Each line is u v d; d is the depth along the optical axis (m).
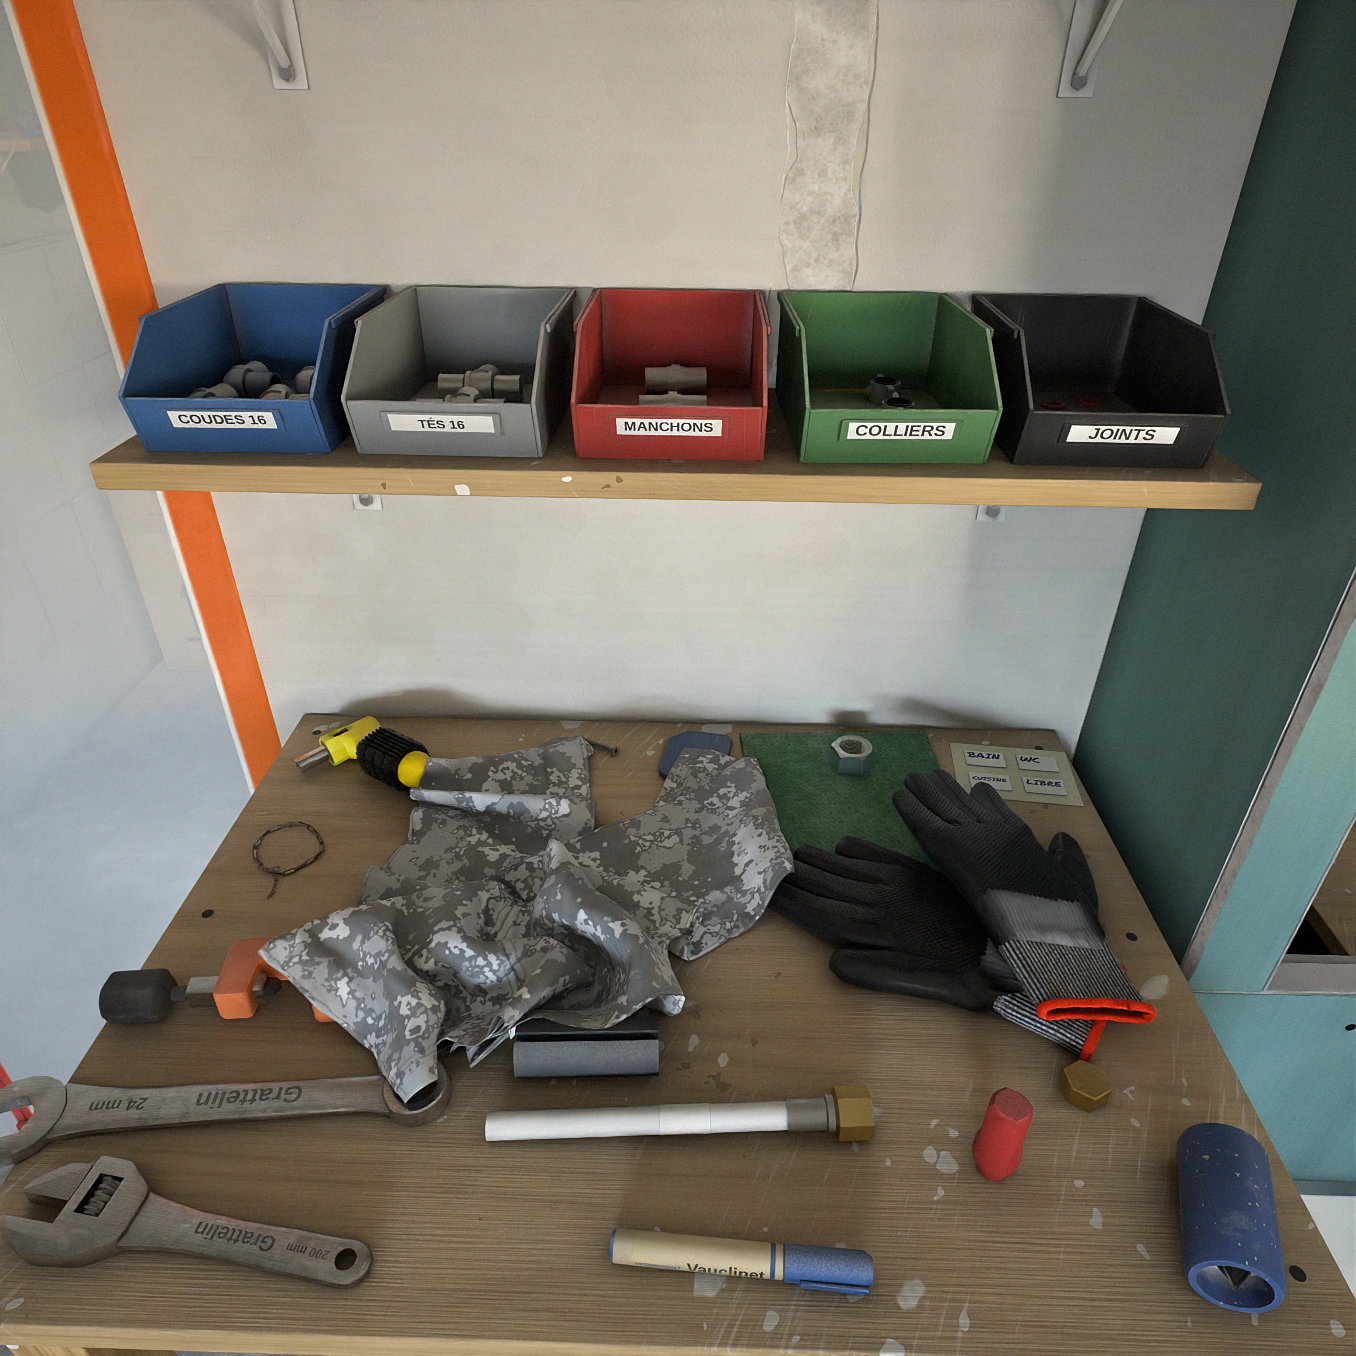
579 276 0.710
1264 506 0.631
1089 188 0.670
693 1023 0.631
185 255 0.709
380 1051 0.596
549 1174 0.543
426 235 0.697
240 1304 0.484
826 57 0.631
